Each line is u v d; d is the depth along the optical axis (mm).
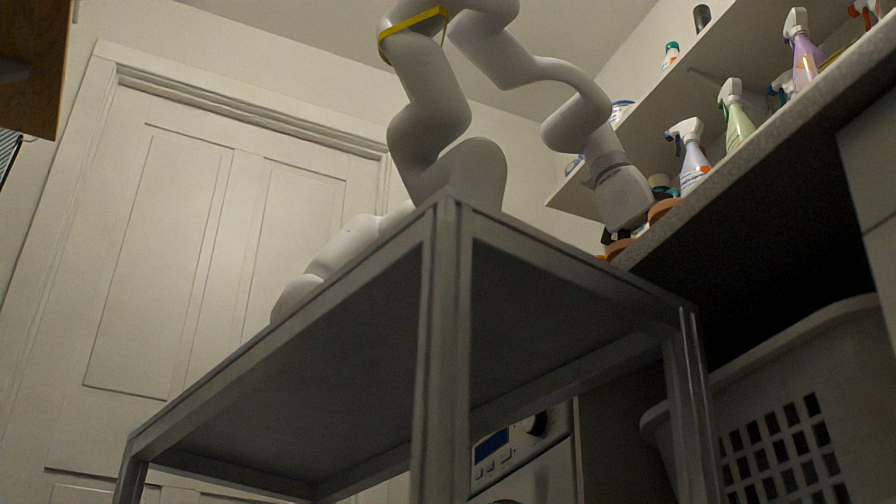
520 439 1572
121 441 2119
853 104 994
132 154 2525
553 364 1333
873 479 983
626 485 1385
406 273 1055
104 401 2149
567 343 1274
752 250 1245
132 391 2192
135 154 2539
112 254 2357
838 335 1048
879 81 963
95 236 2353
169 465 1662
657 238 1249
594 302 1098
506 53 1551
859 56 966
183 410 1468
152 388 2216
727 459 1183
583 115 1585
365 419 1535
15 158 2130
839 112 1005
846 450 1017
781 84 1909
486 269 1114
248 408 1511
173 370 2262
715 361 1537
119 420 2141
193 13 2805
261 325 2427
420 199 1427
